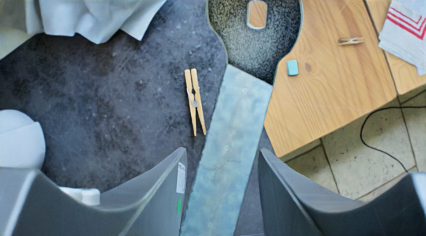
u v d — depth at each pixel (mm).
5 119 314
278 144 844
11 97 356
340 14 811
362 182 1370
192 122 373
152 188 89
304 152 1336
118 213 61
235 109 138
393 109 1337
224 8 131
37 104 359
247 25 131
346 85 836
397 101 1334
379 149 1356
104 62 358
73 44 353
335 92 836
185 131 374
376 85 841
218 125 138
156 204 89
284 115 836
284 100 831
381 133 1347
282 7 123
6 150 279
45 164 369
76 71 357
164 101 368
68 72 357
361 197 1381
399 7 803
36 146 342
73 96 361
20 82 354
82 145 369
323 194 82
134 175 377
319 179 1354
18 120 333
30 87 356
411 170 1381
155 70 363
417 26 815
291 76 824
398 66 838
